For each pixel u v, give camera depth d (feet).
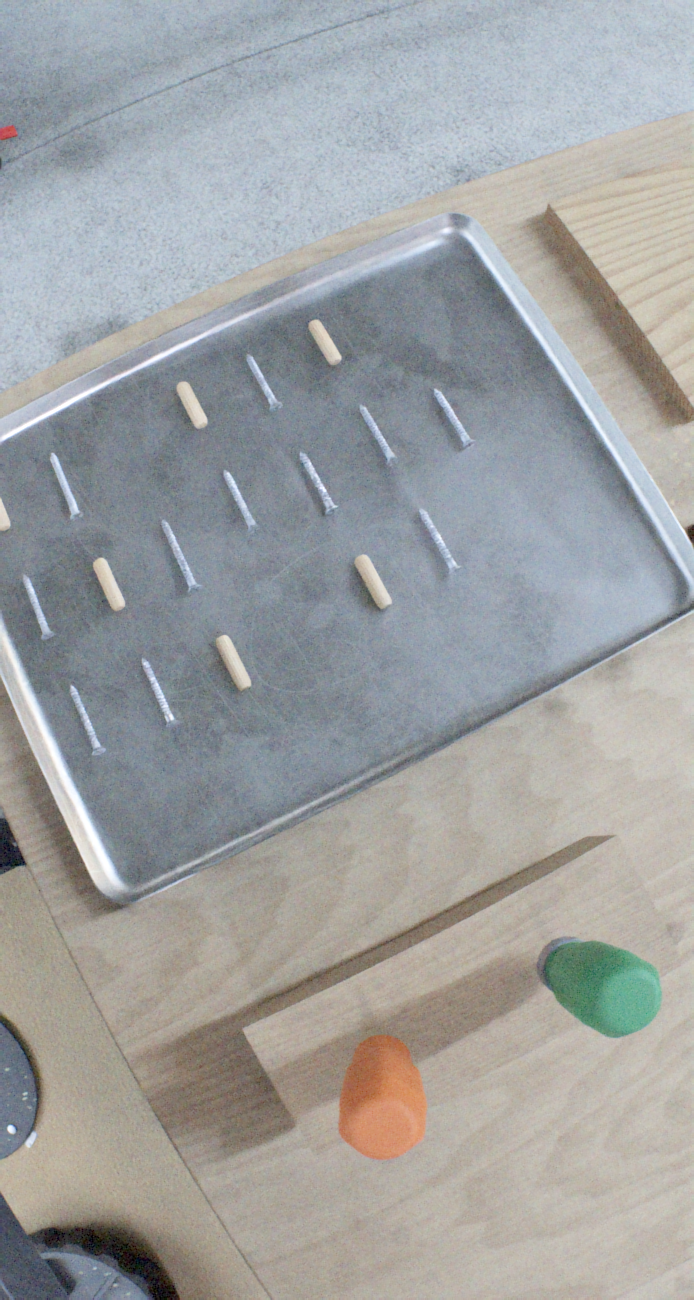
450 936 1.381
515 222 1.890
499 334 1.821
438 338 1.821
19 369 5.073
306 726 1.669
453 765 1.662
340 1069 1.341
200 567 1.731
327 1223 1.491
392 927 1.606
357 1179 1.509
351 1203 1.499
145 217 5.273
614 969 0.982
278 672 1.690
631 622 1.700
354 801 1.652
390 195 5.275
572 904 1.388
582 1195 1.493
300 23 5.624
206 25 5.641
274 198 5.282
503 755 1.664
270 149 5.367
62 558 1.738
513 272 1.791
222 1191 1.505
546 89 5.466
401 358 1.812
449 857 1.629
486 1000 1.360
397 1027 1.353
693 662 1.693
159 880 1.610
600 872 1.397
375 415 1.787
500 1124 1.528
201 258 5.199
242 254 5.199
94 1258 2.313
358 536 1.738
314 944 1.601
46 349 5.096
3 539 1.748
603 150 1.935
